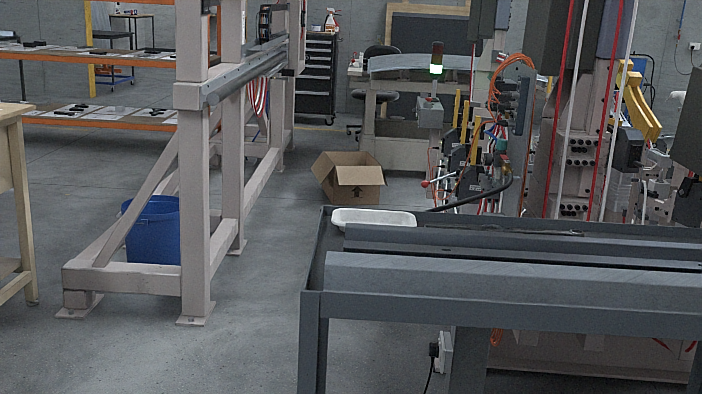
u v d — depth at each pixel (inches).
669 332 45.40
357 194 170.80
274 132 196.77
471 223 64.03
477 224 64.04
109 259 105.68
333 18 291.74
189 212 101.84
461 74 223.24
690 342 76.55
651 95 280.98
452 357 71.83
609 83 72.52
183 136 98.31
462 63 194.88
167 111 226.33
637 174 91.20
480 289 47.30
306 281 46.80
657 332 45.43
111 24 449.19
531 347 96.50
